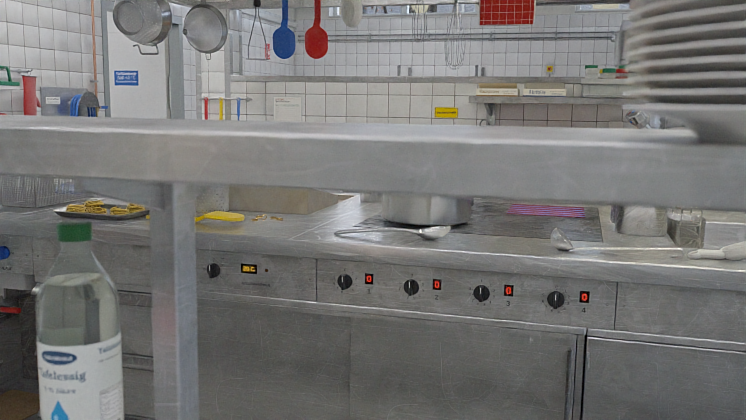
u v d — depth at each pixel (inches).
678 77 16.59
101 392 29.58
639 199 17.86
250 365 82.43
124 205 94.47
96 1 231.45
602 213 98.67
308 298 78.31
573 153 18.15
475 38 360.87
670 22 17.19
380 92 194.74
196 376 30.22
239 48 210.93
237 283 80.48
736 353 66.93
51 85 214.00
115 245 84.27
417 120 192.96
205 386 84.49
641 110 18.67
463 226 85.95
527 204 106.33
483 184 18.89
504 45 359.36
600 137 20.77
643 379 69.59
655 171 17.67
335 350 79.21
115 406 30.31
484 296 72.55
